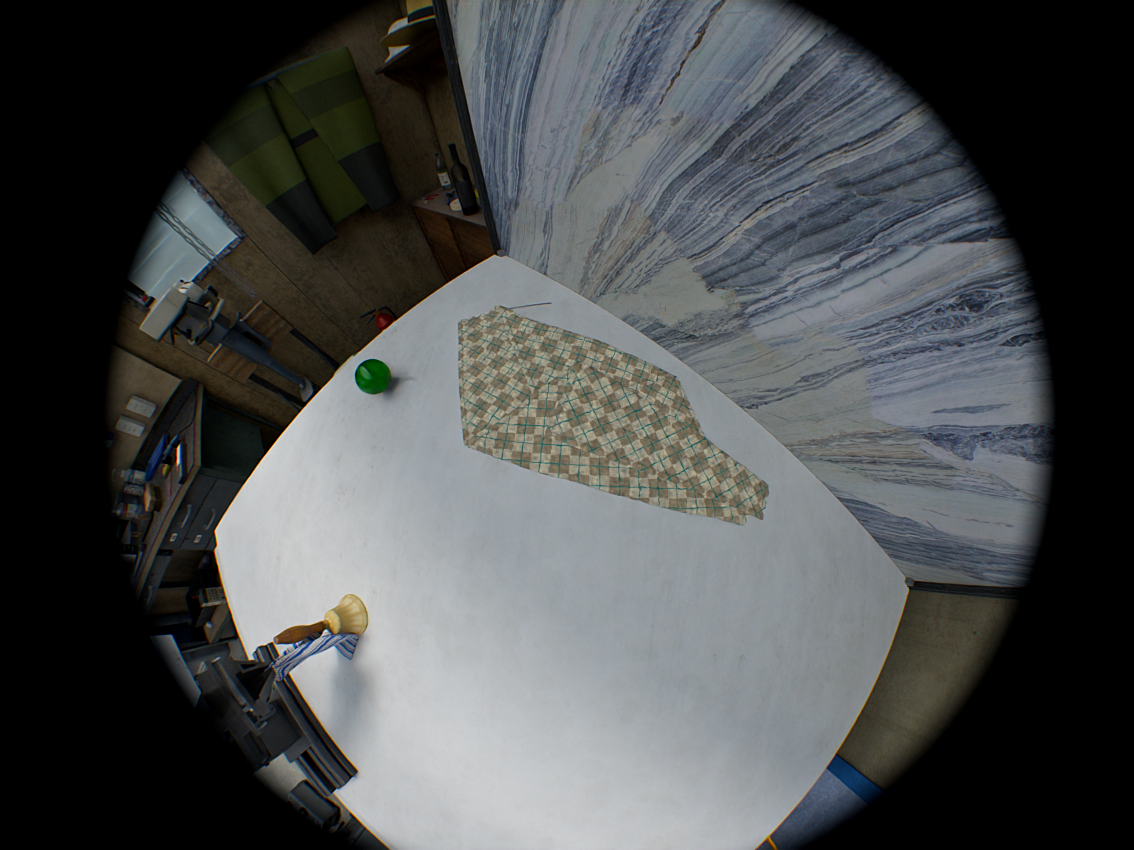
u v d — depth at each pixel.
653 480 0.403
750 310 0.311
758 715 0.241
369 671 0.262
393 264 1.182
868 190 0.105
